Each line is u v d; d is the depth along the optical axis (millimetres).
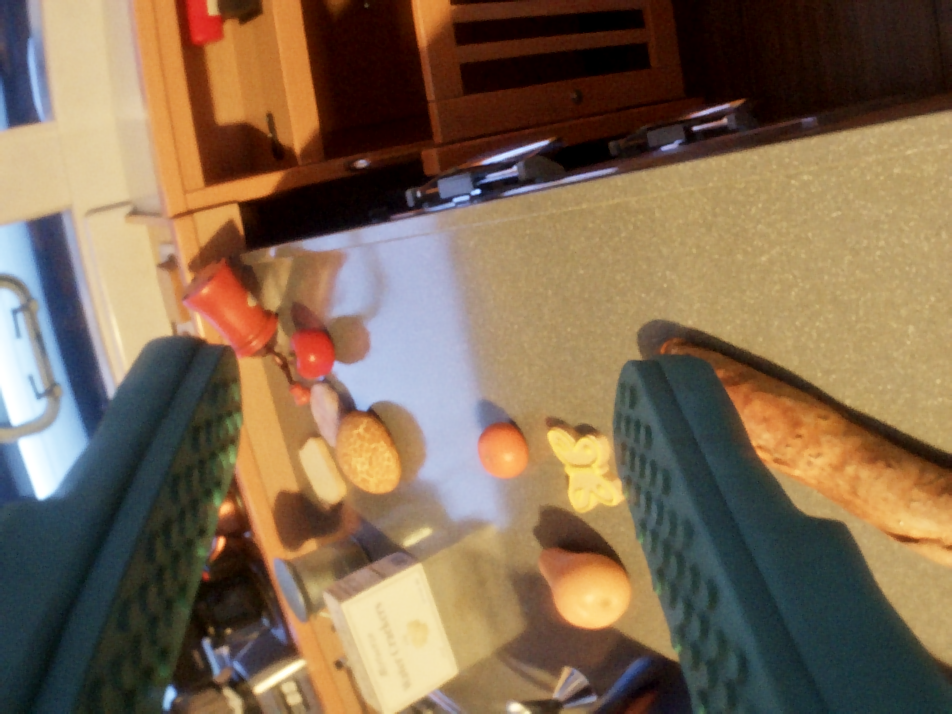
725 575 65
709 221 533
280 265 1072
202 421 78
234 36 1484
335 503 1141
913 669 55
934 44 1300
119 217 1394
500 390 751
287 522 1253
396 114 2430
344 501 1123
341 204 1790
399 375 890
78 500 58
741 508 73
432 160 1214
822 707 52
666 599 77
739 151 486
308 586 1043
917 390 451
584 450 660
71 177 1355
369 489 940
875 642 57
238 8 1339
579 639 767
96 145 1391
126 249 1404
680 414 89
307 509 1264
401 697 941
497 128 1301
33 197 1301
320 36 2239
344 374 1000
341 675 1306
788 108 1532
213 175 1479
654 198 562
